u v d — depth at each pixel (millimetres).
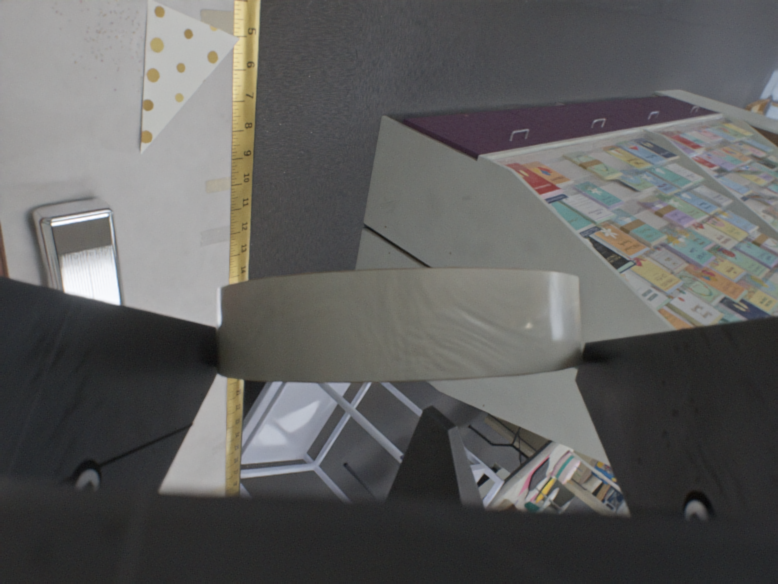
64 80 361
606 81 2913
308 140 1699
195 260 511
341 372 89
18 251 396
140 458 88
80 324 70
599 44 2656
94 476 74
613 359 104
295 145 1673
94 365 73
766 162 2946
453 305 90
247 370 99
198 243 504
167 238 478
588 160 1950
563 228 1501
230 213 511
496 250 1685
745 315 1687
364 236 2115
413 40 1789
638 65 3087
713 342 71
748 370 64
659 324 1387
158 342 93
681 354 79
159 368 94
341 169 1865
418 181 1833
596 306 1498
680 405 79
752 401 63
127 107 398
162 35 388
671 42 3241
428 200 1826
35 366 61
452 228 1786
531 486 3351
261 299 97
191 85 420
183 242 492
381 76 1773
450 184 1739
